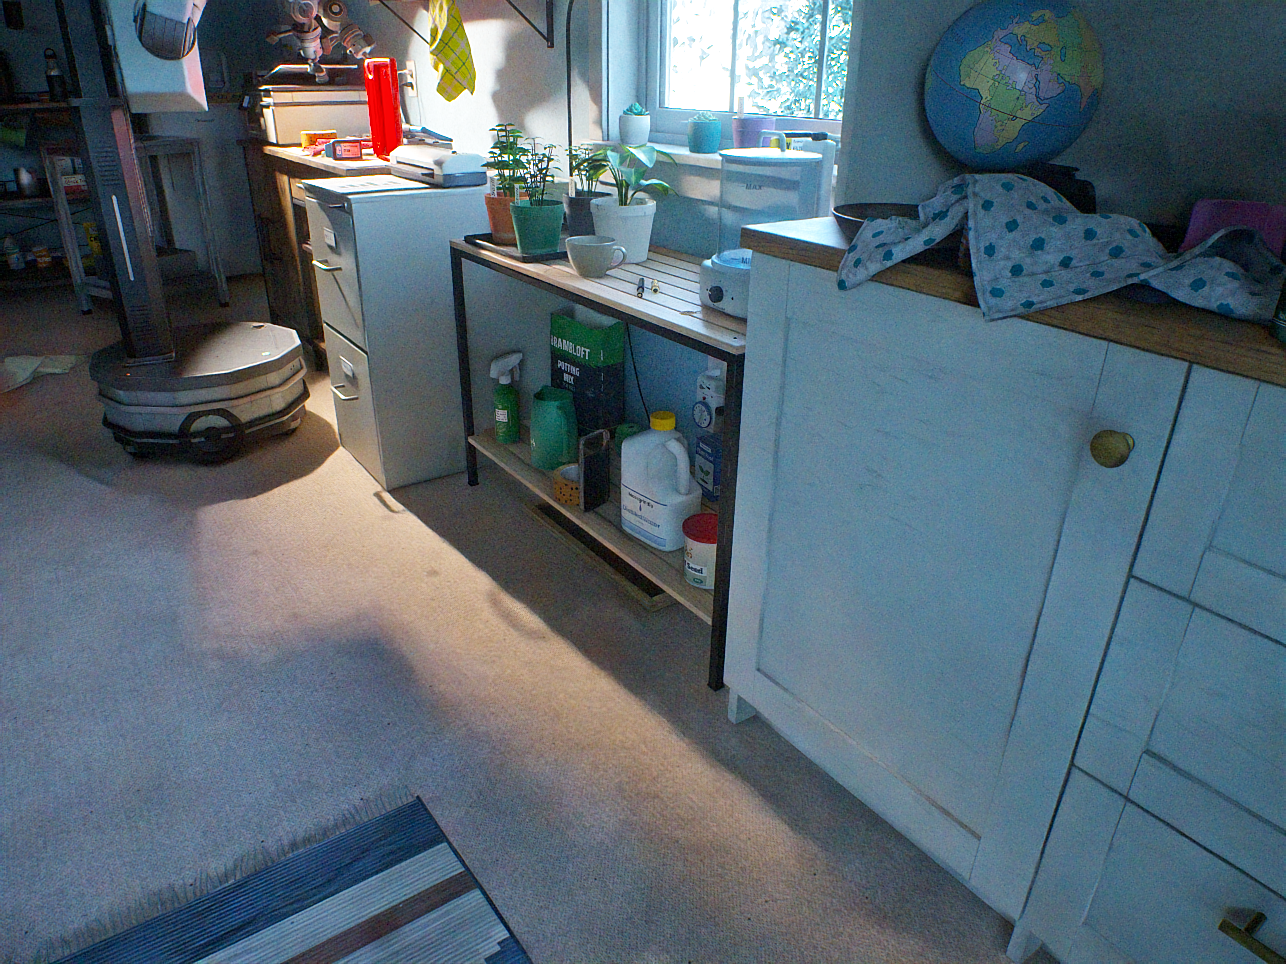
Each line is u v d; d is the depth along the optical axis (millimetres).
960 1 1121
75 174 3861
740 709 1412
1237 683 722
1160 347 698
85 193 3839
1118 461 735
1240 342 647
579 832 1213
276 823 1214
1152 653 780
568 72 1951
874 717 1123
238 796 1257
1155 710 790
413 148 2160
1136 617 785
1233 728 741
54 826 1194
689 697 1481
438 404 2169
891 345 945
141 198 2164
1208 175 1013
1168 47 1012
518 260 1740
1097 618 818
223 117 3951
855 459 1041
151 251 2197
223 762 1319
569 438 1895
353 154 2419
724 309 1364
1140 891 855
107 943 1027
